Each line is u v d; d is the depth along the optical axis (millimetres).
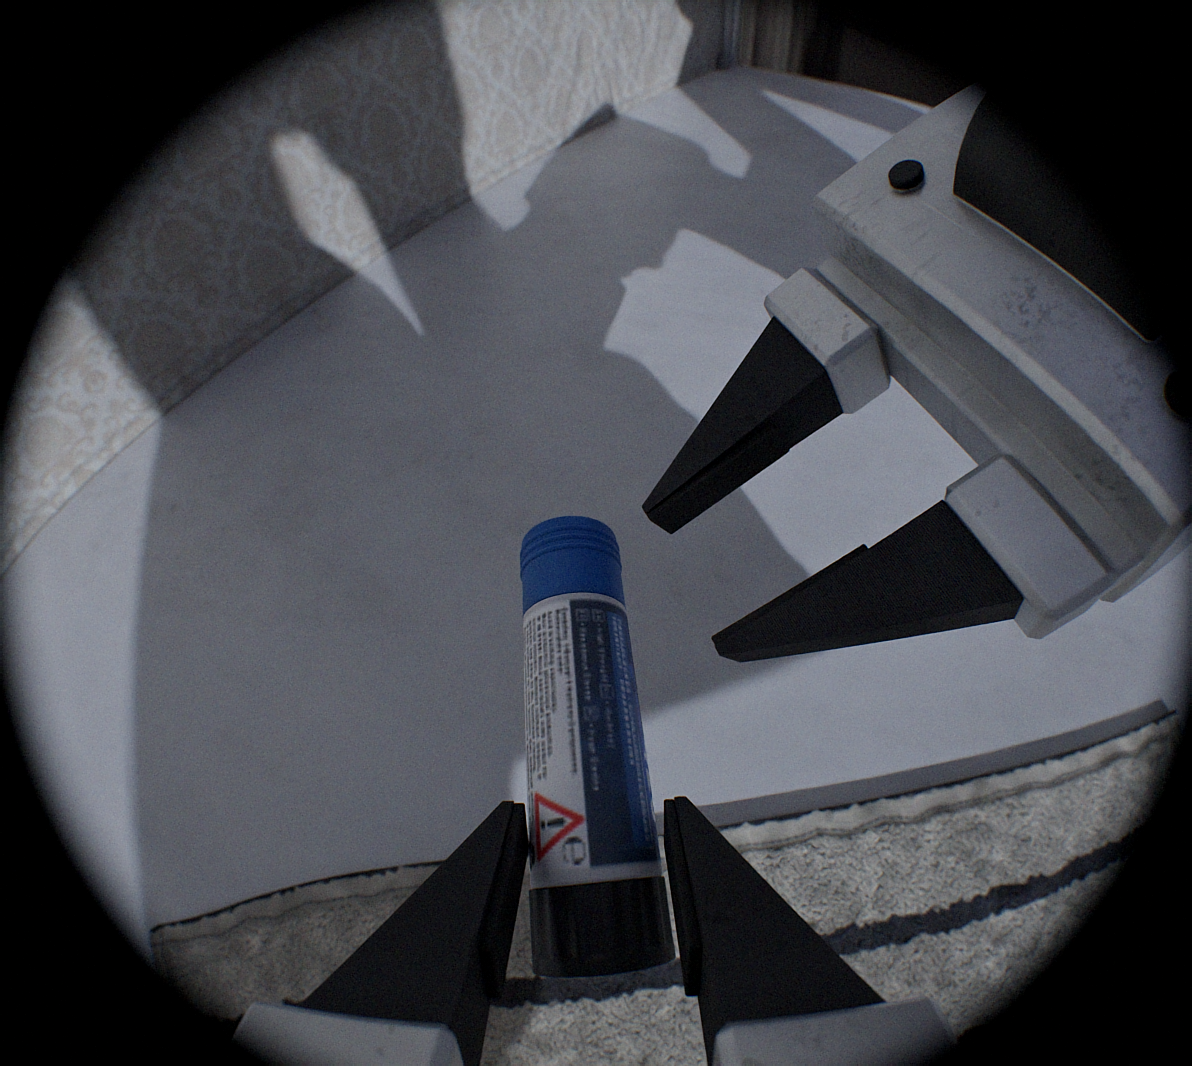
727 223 413
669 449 282
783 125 543
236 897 176
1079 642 212
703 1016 64
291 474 288
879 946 157
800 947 61
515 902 83
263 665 227
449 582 245
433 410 308
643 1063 144
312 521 269
